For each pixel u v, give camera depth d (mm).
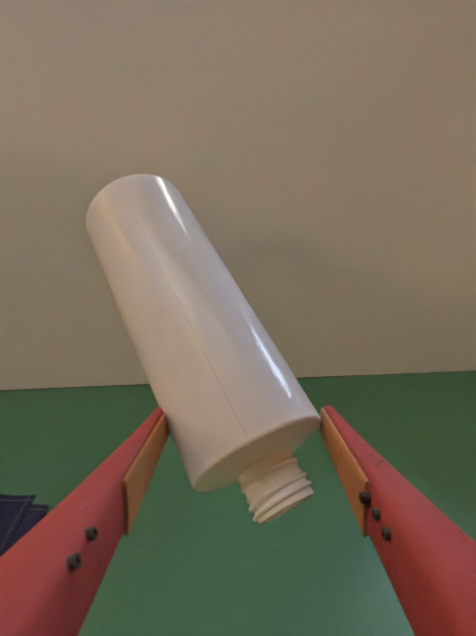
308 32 525
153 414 144
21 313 682
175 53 529
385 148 592
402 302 704
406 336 734
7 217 612
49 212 611
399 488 91
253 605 404
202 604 405
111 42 521
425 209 634
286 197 616
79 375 741
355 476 104
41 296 670
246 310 159
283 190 612
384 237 651
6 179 588
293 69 543
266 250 652
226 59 534
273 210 624
